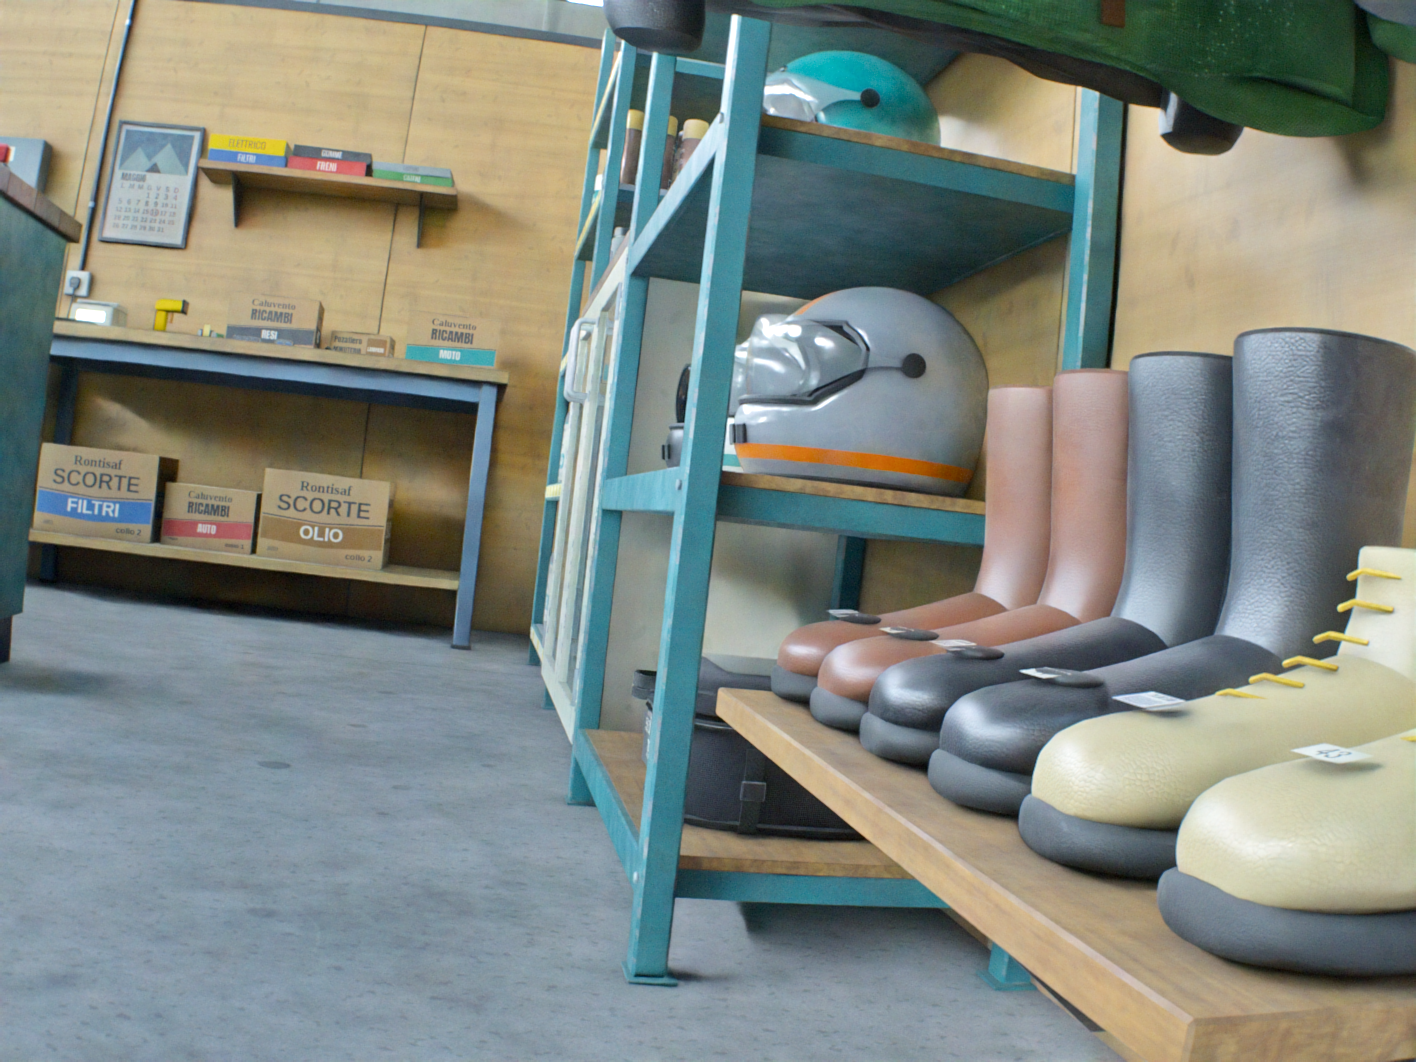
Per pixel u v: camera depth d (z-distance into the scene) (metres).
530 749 2.347
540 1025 1.048
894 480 1.303
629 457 2.008
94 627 3.171
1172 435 0.855
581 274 3.673
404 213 4.431
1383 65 0.741
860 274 1.763
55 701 2.119
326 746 2.119
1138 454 0.881
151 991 0.972
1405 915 0.422
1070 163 1.422
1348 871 0.409
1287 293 0.984
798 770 0.870
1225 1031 0.380
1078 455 0.985
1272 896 0.419
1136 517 0.882
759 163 1.280
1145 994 0.408
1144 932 0.479
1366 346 0.707
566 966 1.208
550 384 4.540
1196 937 0.441
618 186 2.892
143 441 4.255
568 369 2.456
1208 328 1.103
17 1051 0.802
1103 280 1.279
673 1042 1.047
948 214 1.390
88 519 3.782
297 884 1.341
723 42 1.874
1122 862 0.544
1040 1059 1.071
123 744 1.880
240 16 4.298
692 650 1.197
